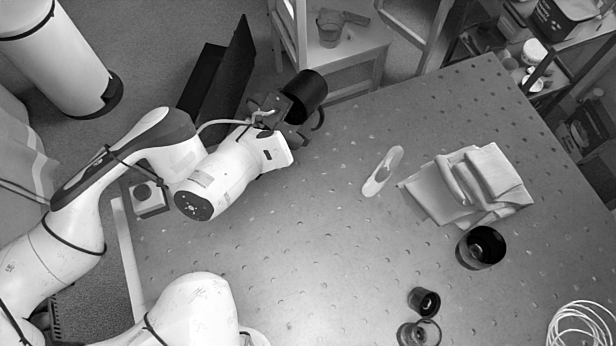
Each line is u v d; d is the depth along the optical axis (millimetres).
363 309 905
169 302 554
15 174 1552
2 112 1601
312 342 880
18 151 1600
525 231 968
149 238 983
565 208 988
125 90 2132
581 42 1294
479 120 1094
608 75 1743
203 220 672
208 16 2327
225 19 2315
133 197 969
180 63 2195
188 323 533
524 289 914
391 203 1004
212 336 534
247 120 783
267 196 1020
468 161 1007
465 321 890
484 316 893
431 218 975
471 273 931
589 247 949
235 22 2304
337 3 1739
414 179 1024
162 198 976
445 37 2224
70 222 635
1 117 1585
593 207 988
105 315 1677
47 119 2071
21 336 594
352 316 900
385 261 959
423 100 1124
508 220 980
